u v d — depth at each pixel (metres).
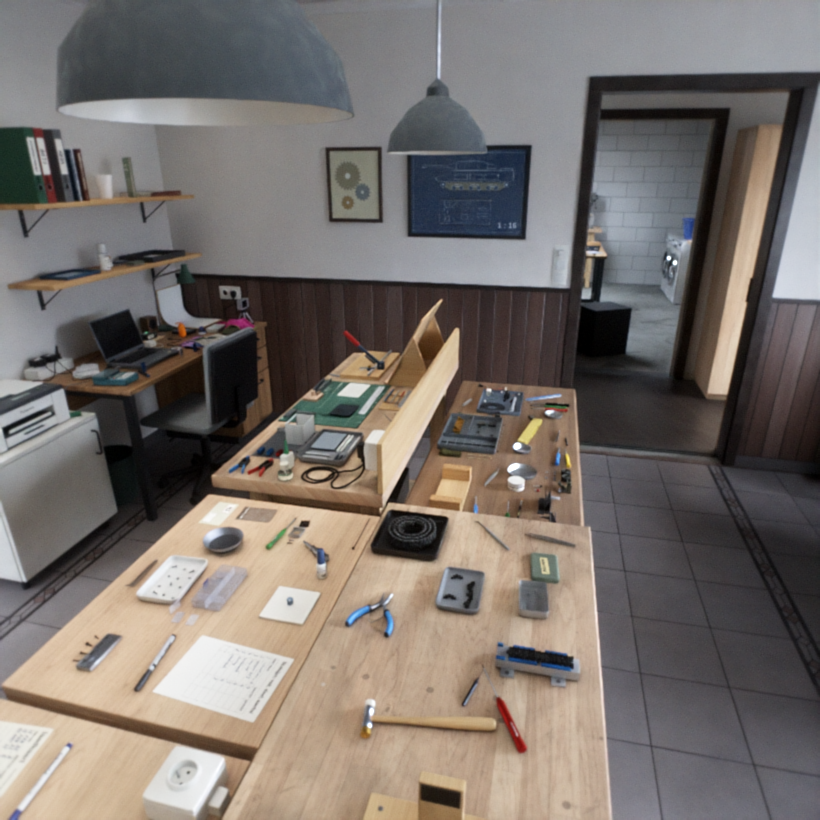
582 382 5.005
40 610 2.379
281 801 0.810
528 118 3.126
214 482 1.709
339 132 3.378
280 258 3.751
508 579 1.263
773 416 3.399
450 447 2.073
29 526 2.432
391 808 0.790
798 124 2.843
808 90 2.783
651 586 2.523
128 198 3.116
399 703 0.965
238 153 3.559
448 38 3.071
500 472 1.926
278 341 3.972
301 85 0.556
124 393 2.694
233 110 0.790
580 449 3.786
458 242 3.455
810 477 3.425
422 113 1.709
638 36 2.875
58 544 2.593
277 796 0.817
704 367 4.713
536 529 1.441
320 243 3.652
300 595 1.280
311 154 3.461
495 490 1.817
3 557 2.409
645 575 2.593
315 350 3.931
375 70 3.210
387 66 3.189
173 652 1.132
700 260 4.687
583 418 4.267
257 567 1.381
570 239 3.305
